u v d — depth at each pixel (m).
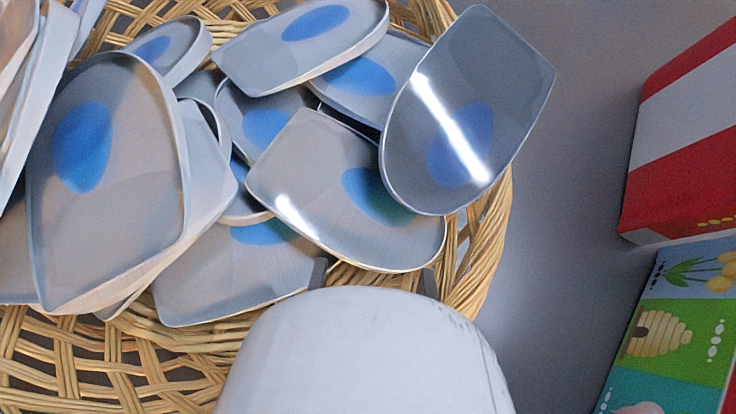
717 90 0.222
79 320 0.187
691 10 0.343
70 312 0.132
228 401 0.069
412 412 0.060
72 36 0.119
